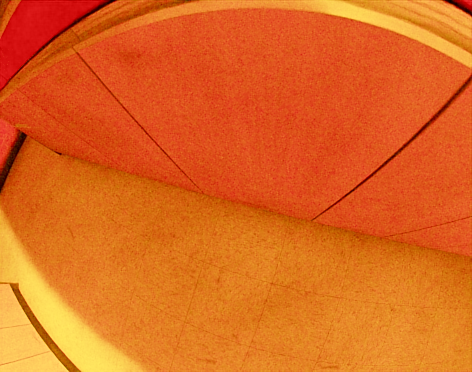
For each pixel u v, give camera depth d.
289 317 0.612
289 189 0.409
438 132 0.115
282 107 0.185
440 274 0.513
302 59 0.122
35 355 0.431
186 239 0.790
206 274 0.724
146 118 0.288
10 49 0.124
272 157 0.299
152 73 0.180
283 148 0.263
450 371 0.288
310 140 0.223
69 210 0.972
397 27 0.064
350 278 0.622
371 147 0.186
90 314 0.707
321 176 0.302
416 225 0.344
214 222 0.798
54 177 1.131
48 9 0.082
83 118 0.348
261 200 0.567
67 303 0.742
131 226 0.853
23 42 0.117
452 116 0.092
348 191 0.318
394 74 0.096
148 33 0.126
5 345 0.330
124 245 0.823
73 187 1.035
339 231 0.698
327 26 0.088
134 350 0.622
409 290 0.536
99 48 0.145
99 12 0.110
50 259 0.868
